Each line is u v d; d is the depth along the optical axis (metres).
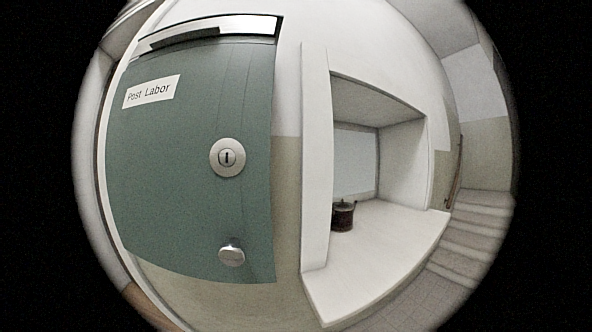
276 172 0.234
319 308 0.121
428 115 0.423
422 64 0.541
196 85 0.095
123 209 0.055
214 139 0.101
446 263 0.369
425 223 0.310
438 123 0.518
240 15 0.105
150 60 0.070
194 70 0.094
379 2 0.527
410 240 0.256
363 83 0.296
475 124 0.742
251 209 0.108
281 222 0.232
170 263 0.072
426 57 0.653
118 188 0.055
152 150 0.080
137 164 0.072
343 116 0.591
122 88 0.054
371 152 0.757
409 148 0.539
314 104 0.244
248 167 0.109
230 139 0.104
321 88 0.250
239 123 0.108
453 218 0.679
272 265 0.109
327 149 0.247
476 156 0.757
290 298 0.225
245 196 0.107
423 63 0.559
